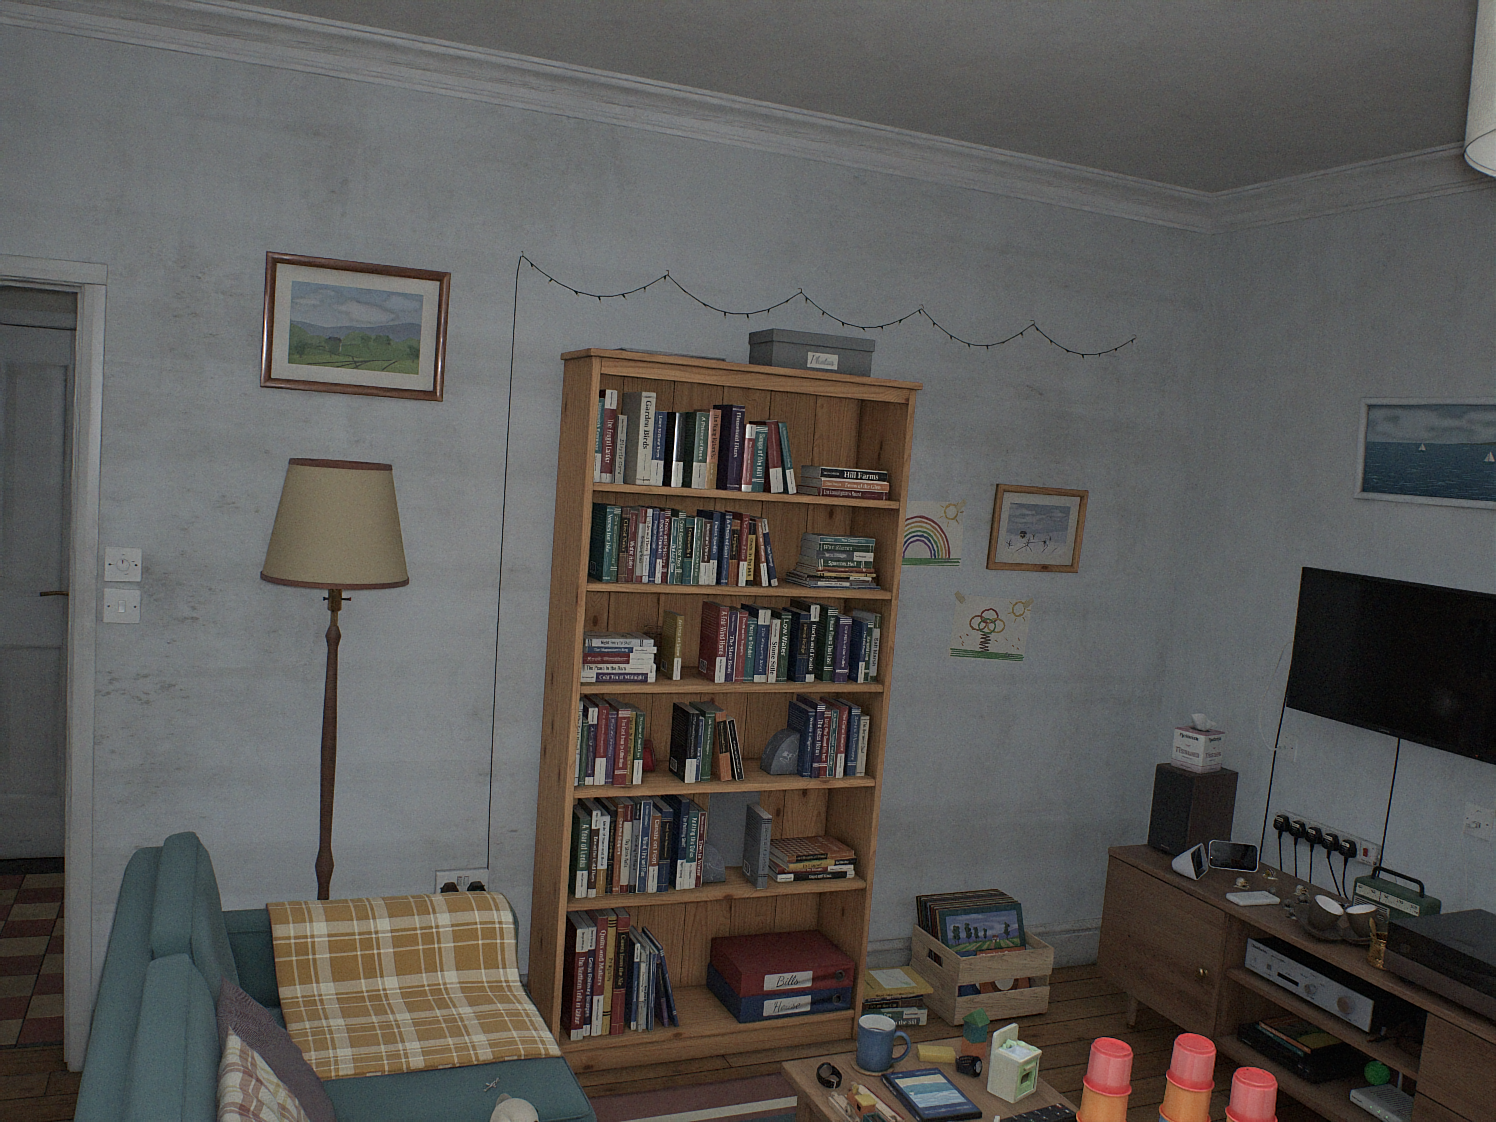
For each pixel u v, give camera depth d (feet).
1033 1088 8.510
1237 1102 6.538
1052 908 14.281
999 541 13.371
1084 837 14.342
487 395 11.106
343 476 9.597
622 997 11.237
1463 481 11.011
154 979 6.282
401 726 11.144
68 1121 9.599
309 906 9.274
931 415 12.902
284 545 9.583
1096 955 14.540
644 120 11.295
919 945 13.253
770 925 12.732
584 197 11.237
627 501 11.617
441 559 11.114
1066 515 13.653
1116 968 12.778
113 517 10.031
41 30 9.419
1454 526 11.111
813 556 11.728
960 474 13.121
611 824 11.108
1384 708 11.378
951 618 13.283
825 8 8.899
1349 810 12.060
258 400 10.364
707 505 11.933
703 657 11.577
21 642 14.763
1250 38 8.758
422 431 10.920
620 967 11.193
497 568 11.321
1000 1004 12.790
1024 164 12.643
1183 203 13.623
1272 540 13.093
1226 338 13.790
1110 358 13.707
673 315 11.694
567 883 10.817
